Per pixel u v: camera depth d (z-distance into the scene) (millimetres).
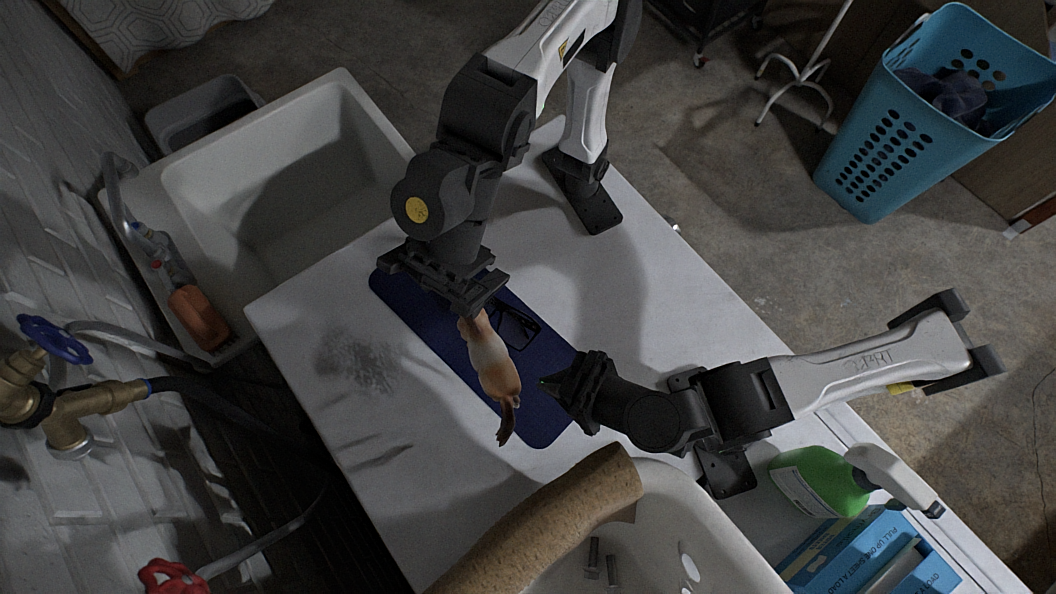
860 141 1874
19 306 709
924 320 536
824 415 867
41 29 1793
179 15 2206
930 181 1776
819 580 670
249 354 1505
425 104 2320
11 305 704
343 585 1070
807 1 2265
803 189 2183
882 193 1946
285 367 887
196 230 1149
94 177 1313
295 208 1475
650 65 2410
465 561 504
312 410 862
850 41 2215
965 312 538
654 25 2496
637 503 596
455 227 545
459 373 884
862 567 676
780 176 2204
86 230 1057
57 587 493
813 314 1988
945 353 523
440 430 852
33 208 931
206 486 844
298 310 923
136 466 711
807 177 2204
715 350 904
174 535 690
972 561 795
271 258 1475
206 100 2096
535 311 926
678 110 2321
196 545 718
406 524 802
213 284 1082
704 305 933
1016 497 1766
